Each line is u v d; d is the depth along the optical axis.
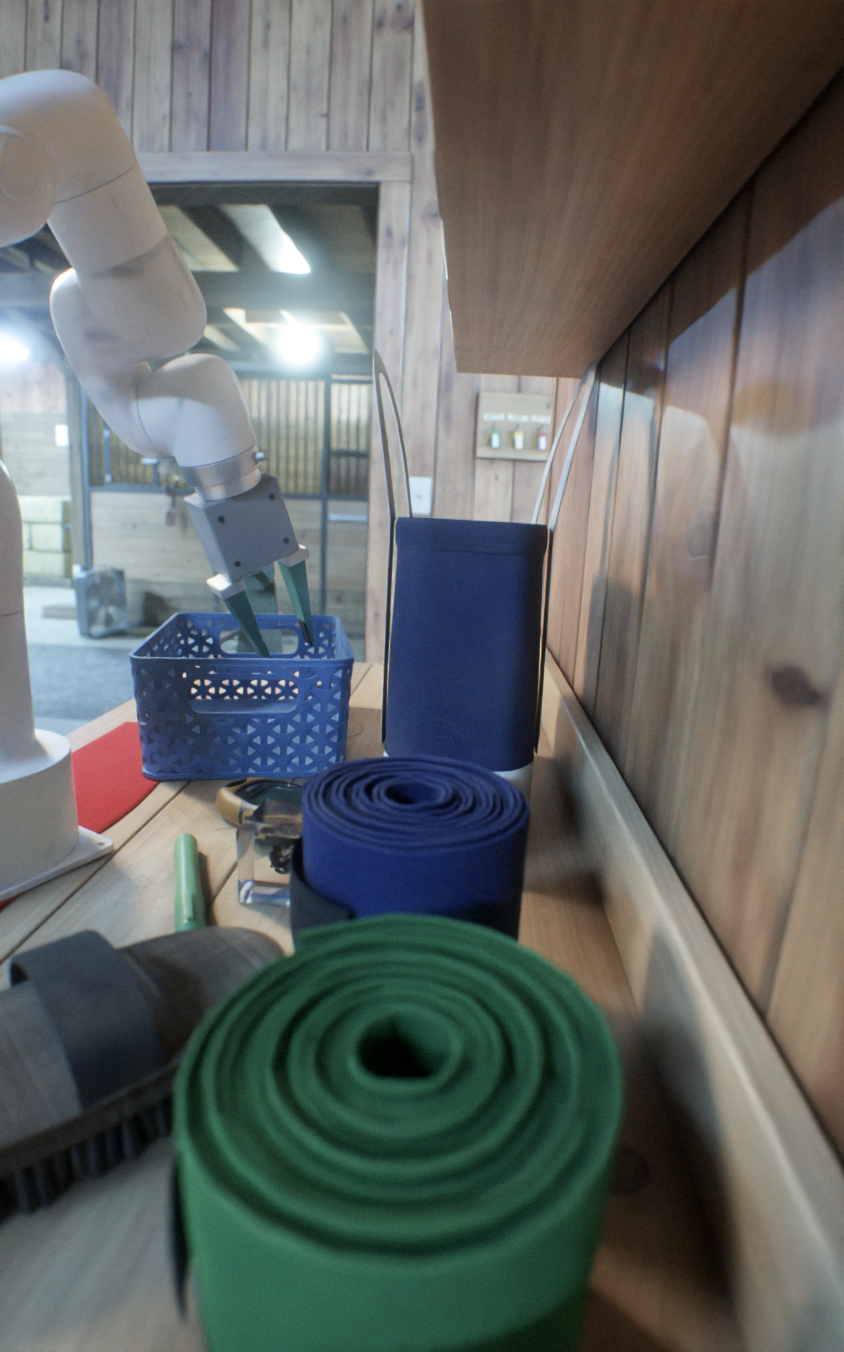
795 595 0.247
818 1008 0.211
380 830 0.281
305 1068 0.156
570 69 0.225
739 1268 0.198
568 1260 0.128
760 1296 0.182
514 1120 0.141
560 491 0.477
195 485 0.616
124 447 6.562
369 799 0.317
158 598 6.058
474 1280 0.112
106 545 5.973
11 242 0.397
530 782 0.507
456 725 0.474
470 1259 0.112
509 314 0.526
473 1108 0.146
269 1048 0.159
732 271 0.323
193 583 6.014
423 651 0.461
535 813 0.580
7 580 0.406
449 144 0.281
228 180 2.009
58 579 8.658
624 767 0.503
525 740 0.488
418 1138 0.139
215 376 0.572
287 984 0.186
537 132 0.268
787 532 0.256
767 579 0.272
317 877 0.291
